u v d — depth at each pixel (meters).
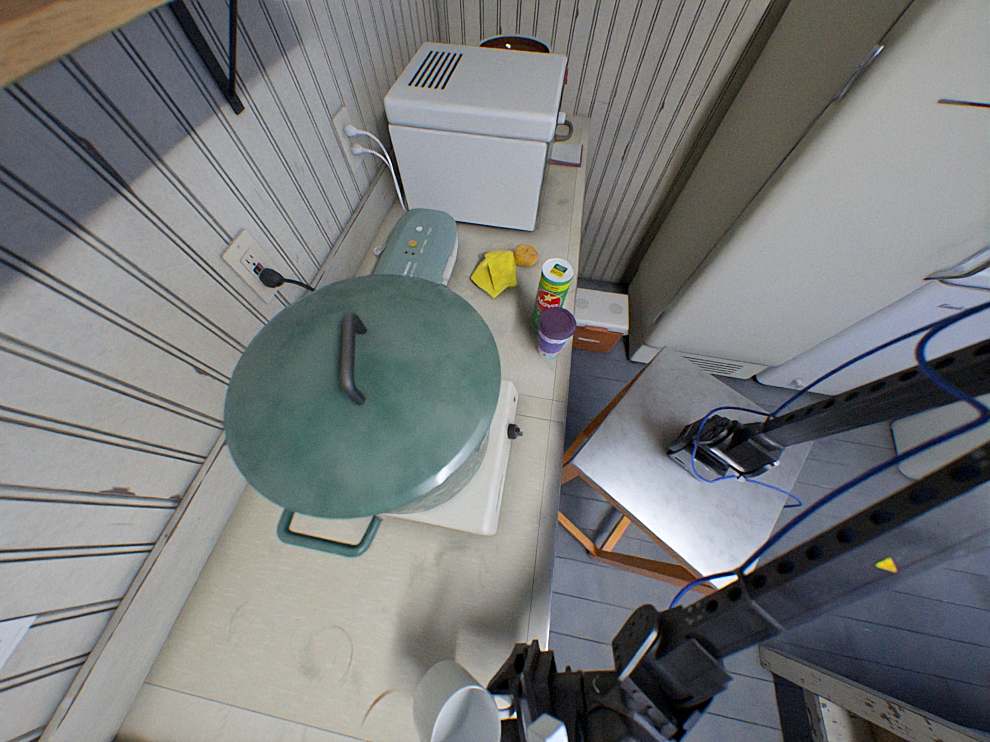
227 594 0.518
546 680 0.342
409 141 0.743
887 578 0.223
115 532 0.413
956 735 0.693
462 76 0.727
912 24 0.572
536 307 0.706
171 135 0.399
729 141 1.101
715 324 1.295
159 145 0.389
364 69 0.757
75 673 0.397
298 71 0.572
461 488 0.490
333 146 0.696
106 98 0.338
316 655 0.484
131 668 0.446
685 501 0.634
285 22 0.529
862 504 1.443
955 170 0.713
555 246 0.903
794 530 1.390
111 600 0.424
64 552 0.366
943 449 1.374
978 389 0.269
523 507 0.585
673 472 0.660
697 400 0.736
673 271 1.361
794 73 0.844
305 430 0.302
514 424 0.598
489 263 0.814
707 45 1.052
